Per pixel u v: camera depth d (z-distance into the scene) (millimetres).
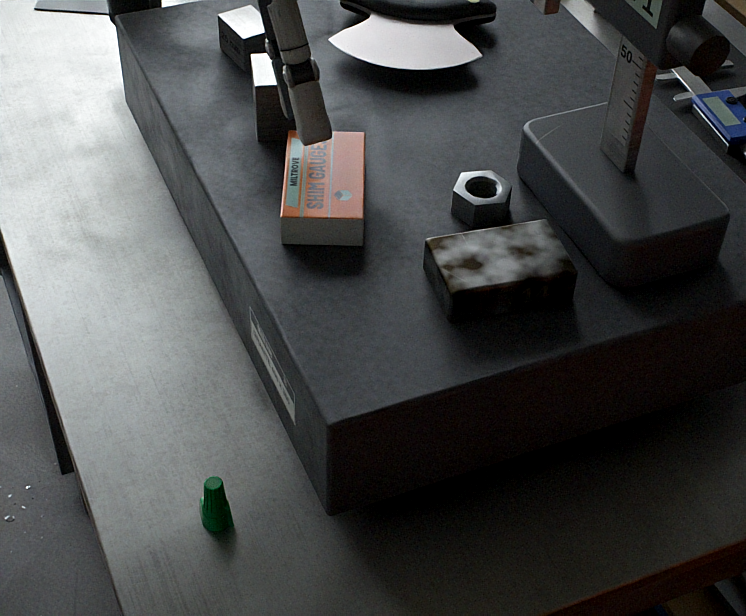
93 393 698
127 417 686
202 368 715
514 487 660
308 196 667
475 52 795
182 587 607
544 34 836
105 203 821
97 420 683
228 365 717
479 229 683
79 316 742
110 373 709
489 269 626
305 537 631
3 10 994
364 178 681
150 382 705
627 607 710
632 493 660
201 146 730
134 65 808
